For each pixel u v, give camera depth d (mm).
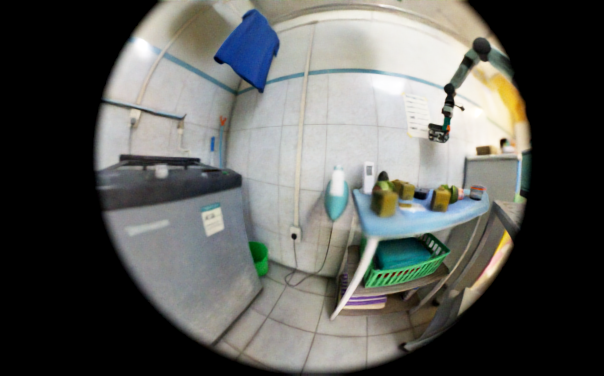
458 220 110
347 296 197
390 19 460
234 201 348
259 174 741
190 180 188
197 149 573
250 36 377
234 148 827
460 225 252
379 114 551
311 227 631
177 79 278
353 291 196
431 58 390
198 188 209
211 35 334
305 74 664
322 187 624
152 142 214
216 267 183
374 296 239
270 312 210
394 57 509
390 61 521
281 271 601
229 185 328
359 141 580
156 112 203
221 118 754
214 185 267
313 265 613
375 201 275
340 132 608
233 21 419
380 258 294
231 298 152
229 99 804
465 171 329
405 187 328
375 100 556
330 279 545
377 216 244
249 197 766
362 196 425
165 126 295
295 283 495
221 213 281
